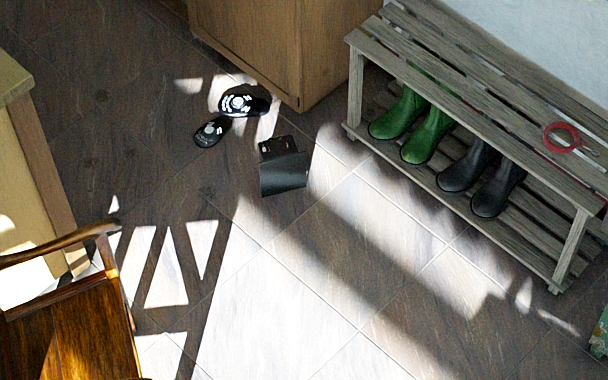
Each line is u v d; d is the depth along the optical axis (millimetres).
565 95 3205
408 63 3522
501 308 3369
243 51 3777
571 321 3340
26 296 3335
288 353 3285
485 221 3478
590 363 3254
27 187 3000
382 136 3640
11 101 2639
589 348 3284
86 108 3864
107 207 3609
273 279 3439
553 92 3212
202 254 3496
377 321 3347
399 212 3586
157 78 3945
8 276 3194
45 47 4042
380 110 3756
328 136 3778
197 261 3481
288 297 3400
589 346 3288
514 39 3303
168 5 4041
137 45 4043
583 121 3146
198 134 3764
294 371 3249
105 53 4021
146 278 3445
